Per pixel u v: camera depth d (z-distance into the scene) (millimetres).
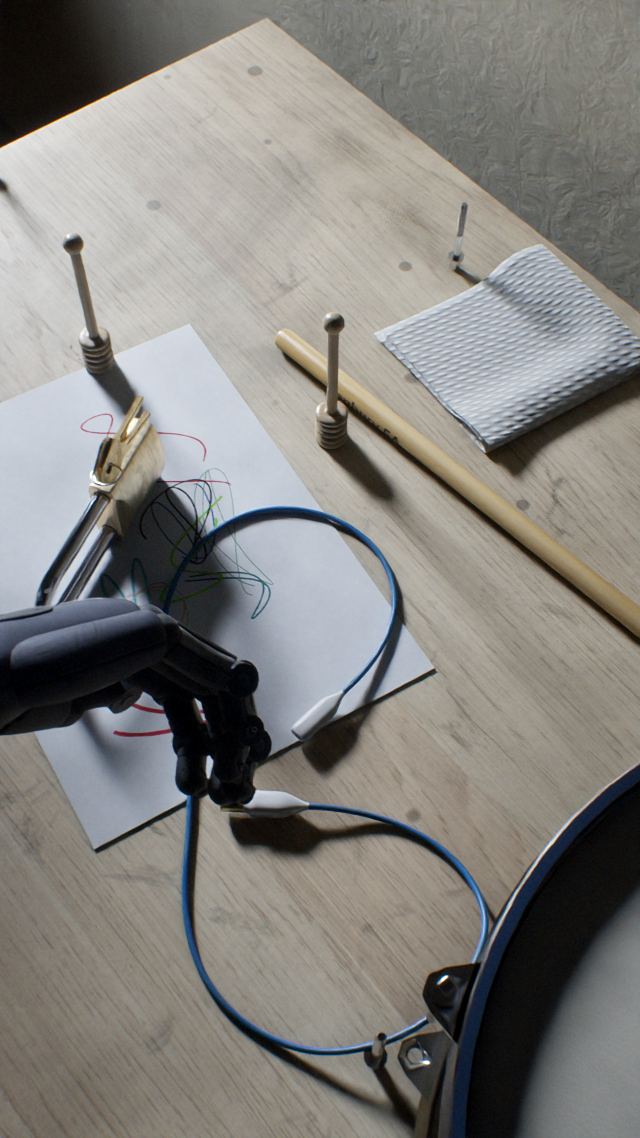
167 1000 606
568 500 760
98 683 435
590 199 923
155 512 752
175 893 633
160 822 652
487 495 745
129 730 678
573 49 854
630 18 800
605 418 793
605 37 825
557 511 756
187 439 781
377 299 845
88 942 620
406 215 887
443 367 808
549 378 796
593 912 475
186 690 527
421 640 709
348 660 701
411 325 826
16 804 657
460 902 631
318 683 693
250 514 748
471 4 910
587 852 488
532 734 679
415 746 675
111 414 791
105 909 628
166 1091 584
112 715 683
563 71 873
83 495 758
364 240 874
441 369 807
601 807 487
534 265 838
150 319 834
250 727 476
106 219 883
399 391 803
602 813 494
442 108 1003
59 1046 594
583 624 715
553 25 857
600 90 855
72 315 836
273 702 687
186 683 507
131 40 1371
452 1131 424
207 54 979
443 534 747
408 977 612
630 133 855
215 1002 605
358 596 723
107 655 434
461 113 987
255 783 664
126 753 671
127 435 696
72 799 657
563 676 698
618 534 747
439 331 823
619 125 859
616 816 496
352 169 911
